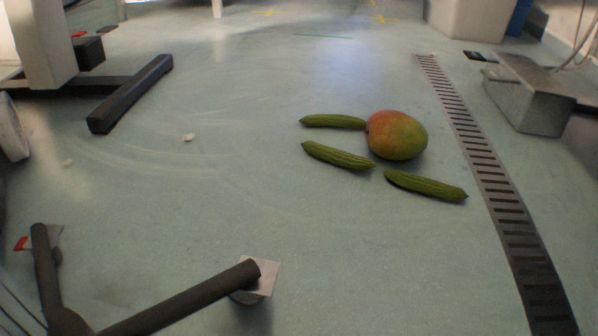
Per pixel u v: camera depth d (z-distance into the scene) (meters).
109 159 0.827
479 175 0.772
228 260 0.590
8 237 0.607
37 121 1.004
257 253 0.603
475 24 1.636
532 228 0.629
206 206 0.697
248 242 0.623
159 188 0.740
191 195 0.723
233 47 1.494
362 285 0.548
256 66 1.300
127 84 1.054
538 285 0.518
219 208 0.693
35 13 0.884
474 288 0.529
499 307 0.495
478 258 0.579
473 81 1.242
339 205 0.699
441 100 1.089
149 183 0.753
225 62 1.341
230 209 0.691
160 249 0.606
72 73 1.119
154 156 0.836
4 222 0.641
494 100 1.095
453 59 1.438
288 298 0.531
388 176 0.747
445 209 0.685
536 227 0.631
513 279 0.536
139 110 1.032
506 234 0.620
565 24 1.561
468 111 1.033
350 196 0.720
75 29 2.022
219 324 0.493
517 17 1.827
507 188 0.733
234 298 0.512
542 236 0.611
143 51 1.505
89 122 0.890
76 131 0.942
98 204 0.696
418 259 0.586
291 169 0.793
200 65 1.323
